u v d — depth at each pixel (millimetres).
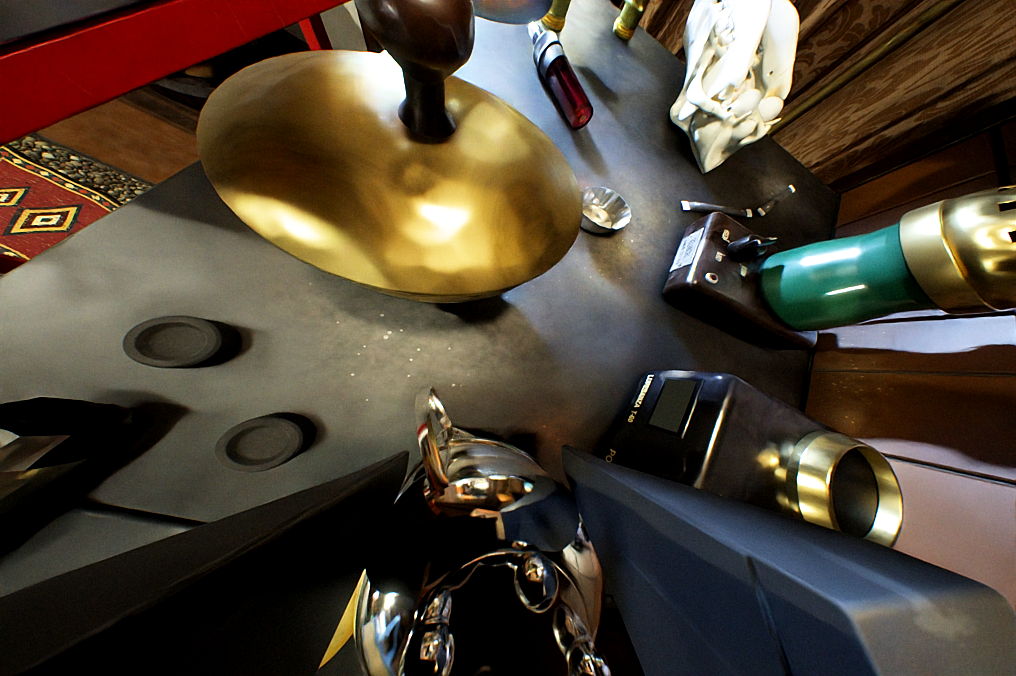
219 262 116
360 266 66
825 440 120
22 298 95
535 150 80
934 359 183
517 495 65
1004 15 316
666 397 138
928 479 156
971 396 161
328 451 116
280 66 65
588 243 187
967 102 291
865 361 213
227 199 61
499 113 75
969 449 151
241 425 99
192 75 890
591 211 193
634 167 219
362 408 123
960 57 332
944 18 396
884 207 276
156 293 107
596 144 209
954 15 383
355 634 54
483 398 143
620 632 126
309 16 166
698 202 239
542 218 81
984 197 112
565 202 89
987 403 155
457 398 138
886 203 277
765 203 277
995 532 131
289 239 63
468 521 57
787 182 301
